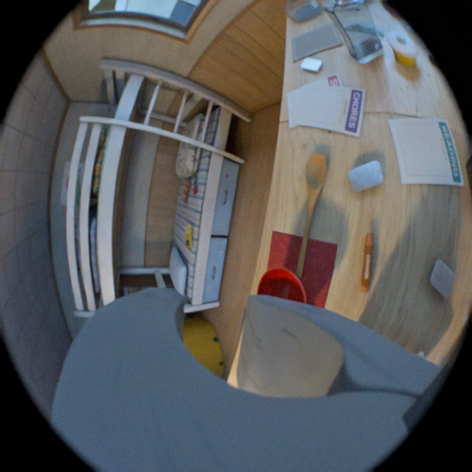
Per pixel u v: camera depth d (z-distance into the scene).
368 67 0.131
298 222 0.298
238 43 0.650
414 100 0.070
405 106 0.093
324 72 0.222
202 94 1.173
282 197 0.334
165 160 2.017
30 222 0.586
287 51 0.299
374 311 0.159
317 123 0.253
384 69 0.101
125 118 0.879
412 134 0.097
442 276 0.056
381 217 0.166
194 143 1.257
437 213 0.075
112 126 0.857
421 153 0.089
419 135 0.084
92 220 0.974
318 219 0.263
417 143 0.092
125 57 0.638
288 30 0.279
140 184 1.879
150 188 1.973
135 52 0.625
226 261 1.781
